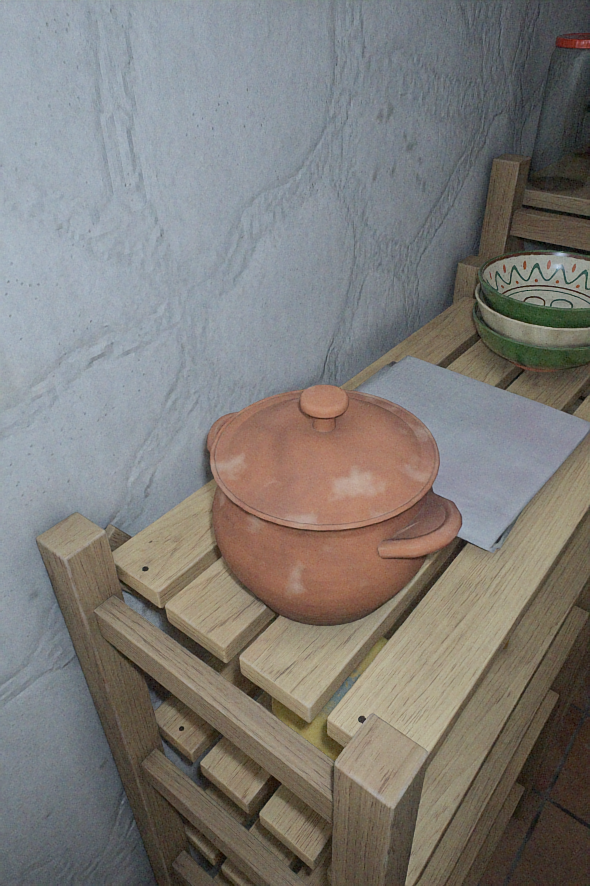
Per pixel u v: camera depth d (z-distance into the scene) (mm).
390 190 831
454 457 695
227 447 518
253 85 590
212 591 580
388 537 475
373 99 738
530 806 1736
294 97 636
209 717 538
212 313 656
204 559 620
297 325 775
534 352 804
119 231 536
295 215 702
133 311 577
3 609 584
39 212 478
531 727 1328
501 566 598
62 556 550
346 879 487
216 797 966
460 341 942
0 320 480
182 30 513
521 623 875
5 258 466
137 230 550
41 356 519
